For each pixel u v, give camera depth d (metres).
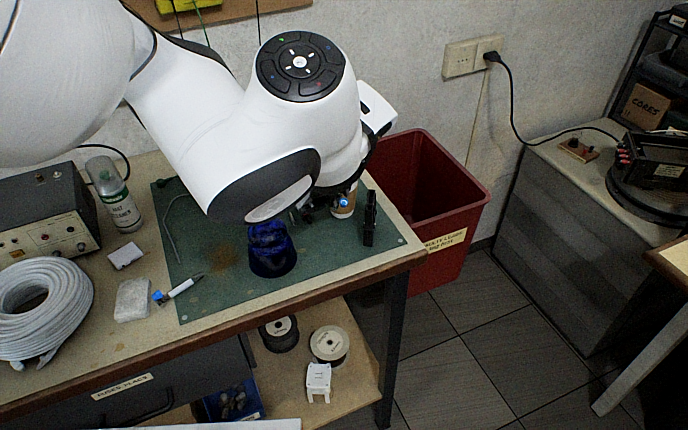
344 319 1.456
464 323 1.721
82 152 0.977
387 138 1.147
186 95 0.378
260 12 0.916
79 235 0.781
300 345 1.395
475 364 1.604
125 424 0.733
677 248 0.984
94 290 0.762
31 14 0.150
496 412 1.485
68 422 0.725
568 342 1.651
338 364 1.336
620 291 1.360
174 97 0.379
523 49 1.299
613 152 1.467
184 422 1.138
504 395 1.524
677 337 1.094
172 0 0.779
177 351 0.692
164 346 0.684
